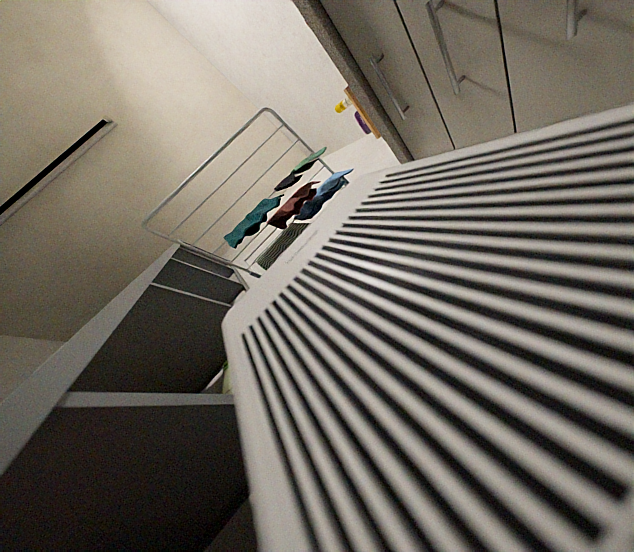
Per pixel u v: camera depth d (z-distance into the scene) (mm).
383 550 54
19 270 1419
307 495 71
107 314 306
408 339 83
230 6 1094
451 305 84
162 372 585
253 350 148
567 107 431
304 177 1969
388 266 120
